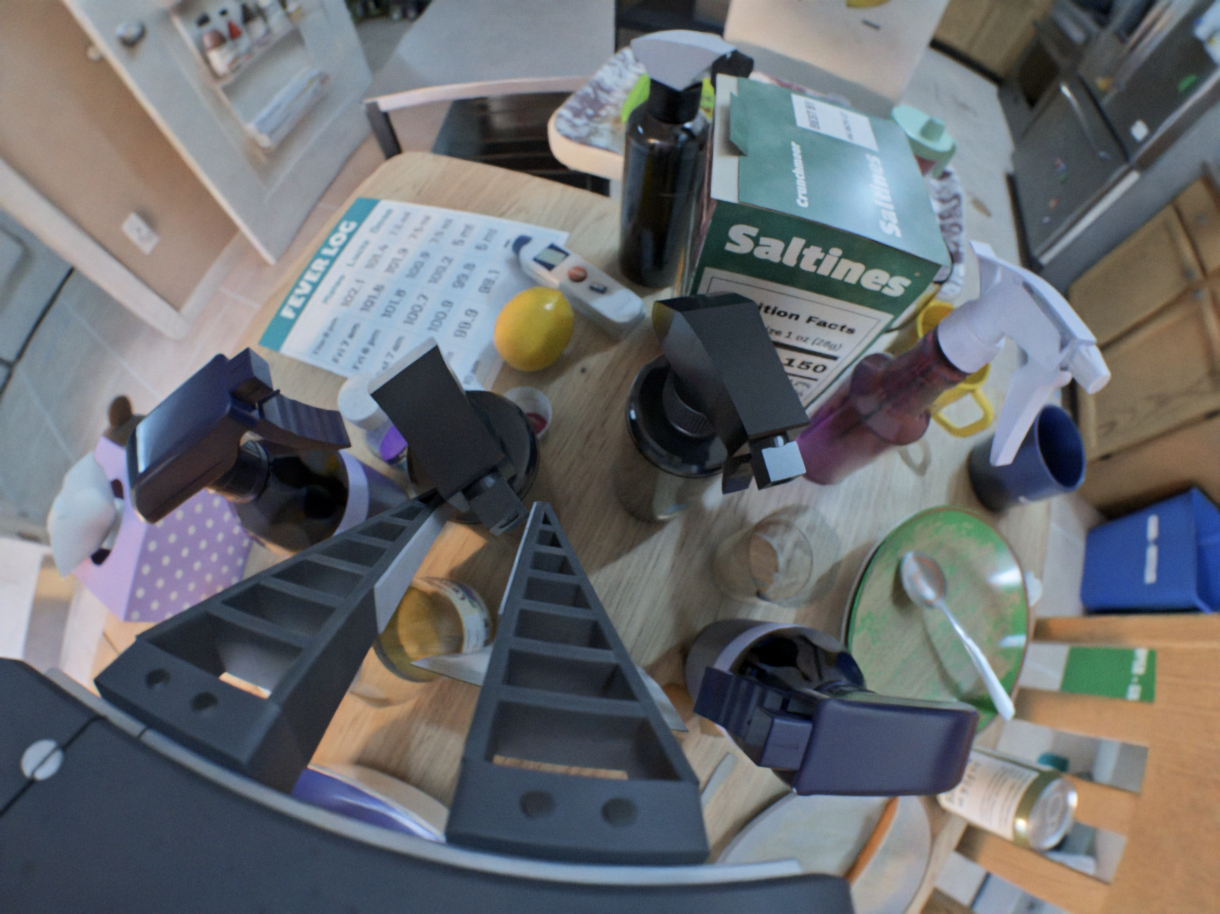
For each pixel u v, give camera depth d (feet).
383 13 6.905
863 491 1.186
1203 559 2.252
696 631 1.083
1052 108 3.799
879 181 0.540
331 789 0.875
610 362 1.297
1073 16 3.435
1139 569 2.532
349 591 0.312
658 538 1.153
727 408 0.464
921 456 1.216
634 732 0.233
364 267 1.415
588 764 0.243
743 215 0.533
